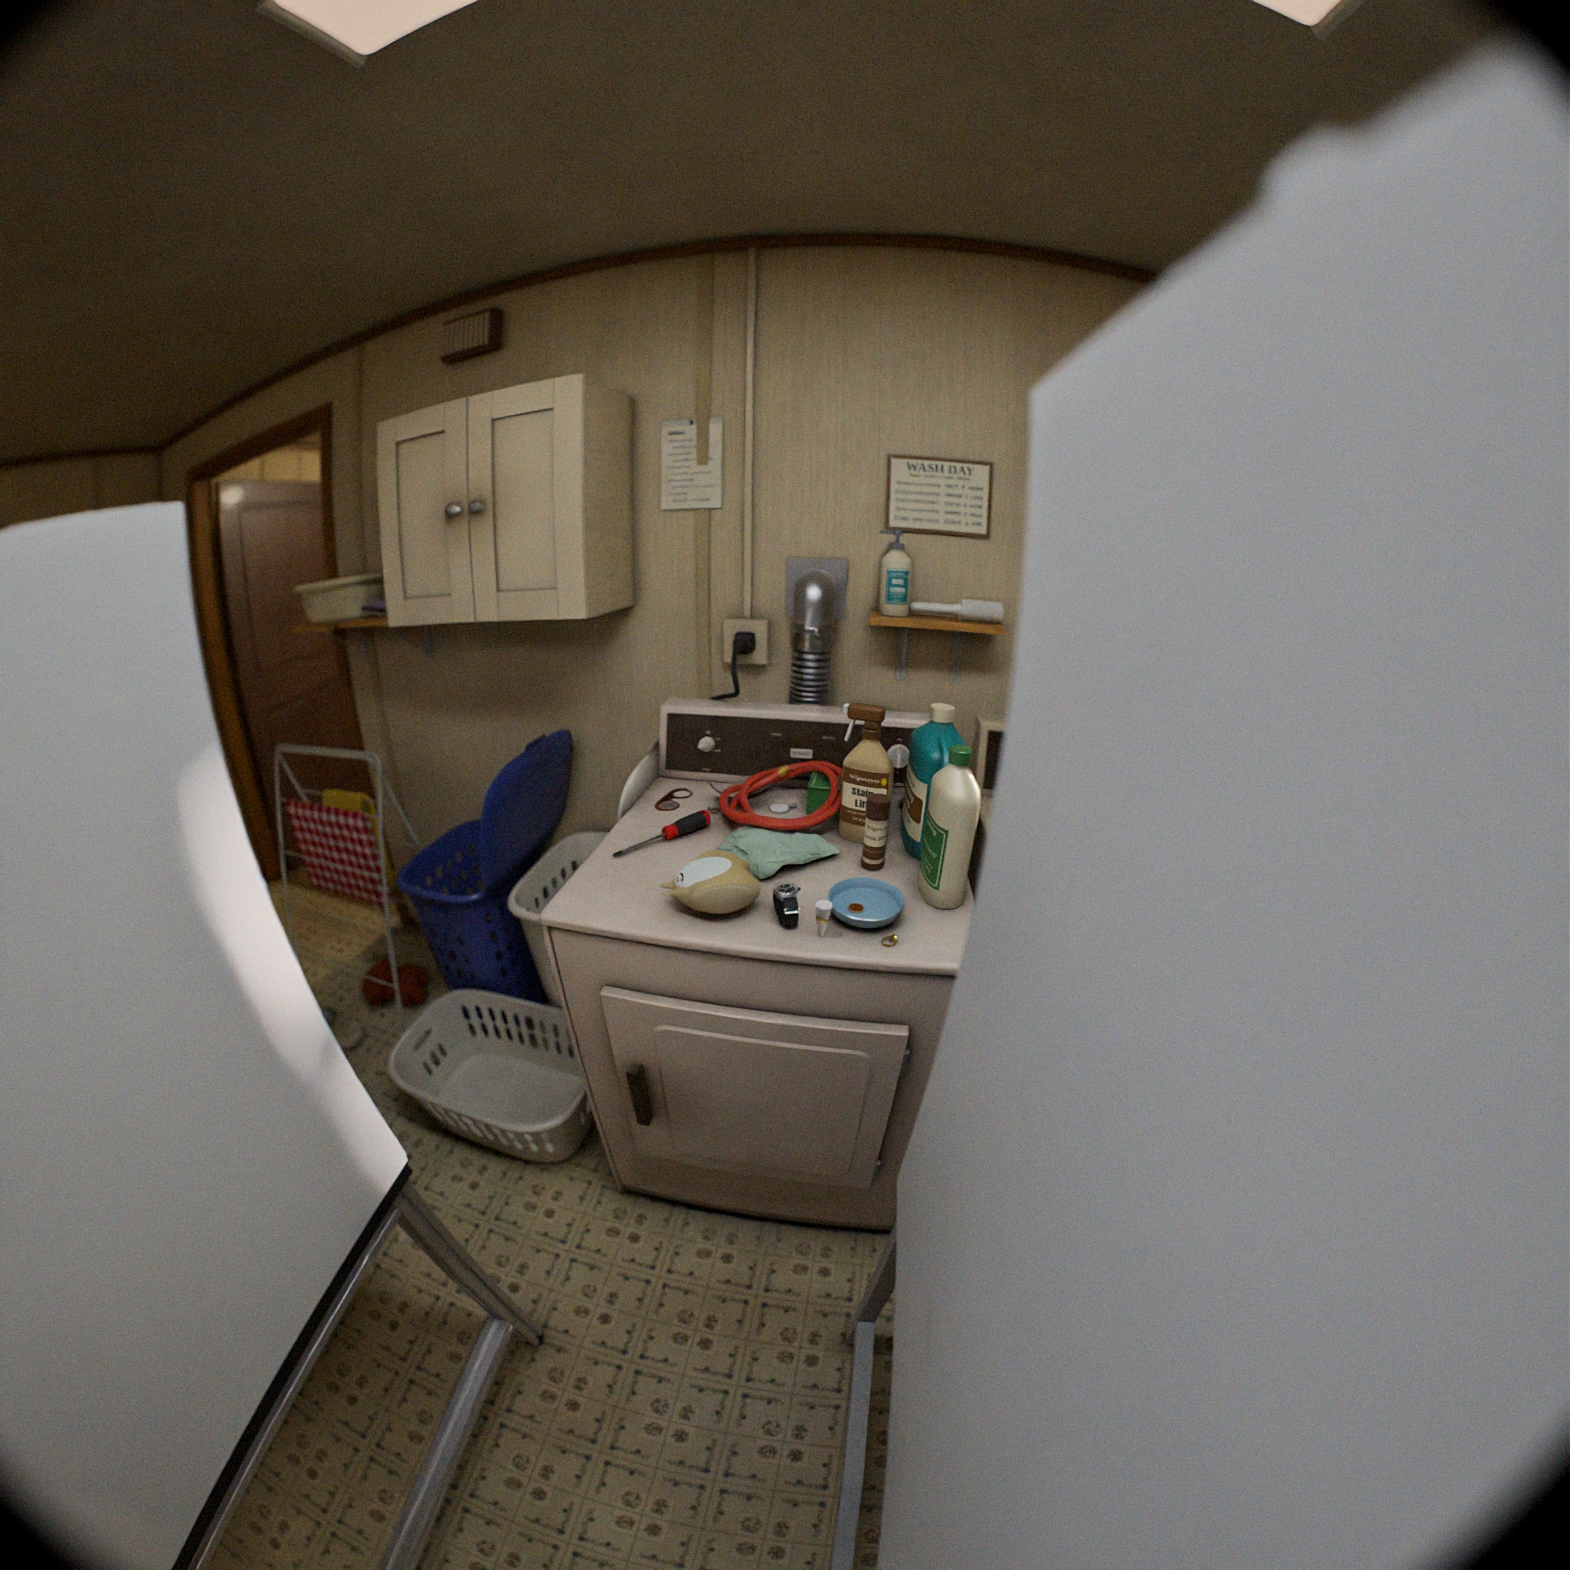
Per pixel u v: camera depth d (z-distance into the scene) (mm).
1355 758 87
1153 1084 153
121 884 252
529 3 277
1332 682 94
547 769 1549
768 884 976
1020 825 350
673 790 1322
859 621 1453
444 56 335
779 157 748
